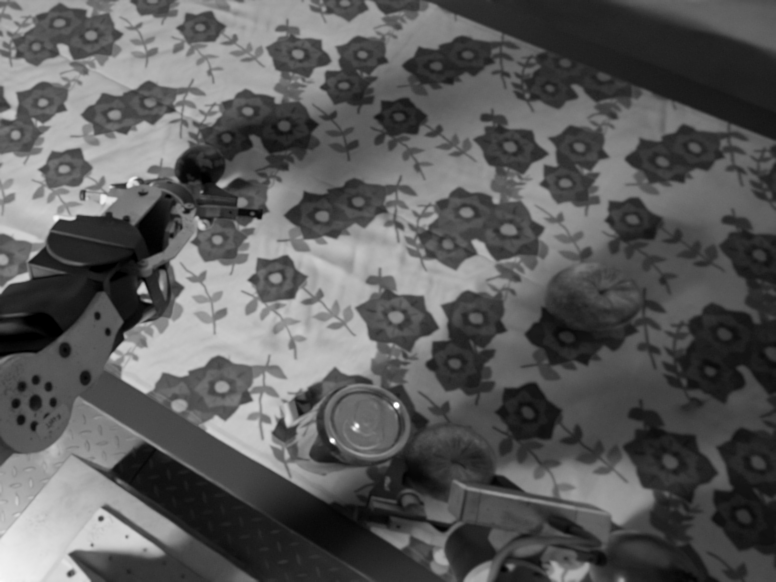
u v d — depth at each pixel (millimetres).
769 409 604
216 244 684
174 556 819
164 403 617
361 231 686
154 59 785
